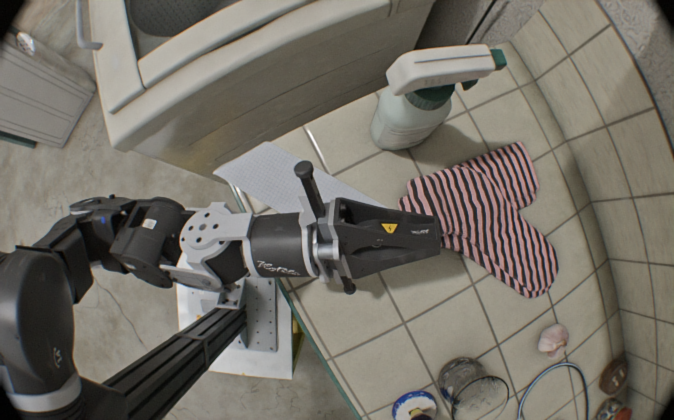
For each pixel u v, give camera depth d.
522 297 0.462
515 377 0.457
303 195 0.246
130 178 1.342
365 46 0.593
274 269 0.285
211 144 0.691
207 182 1.344
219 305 0.784
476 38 0.579
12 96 0.816
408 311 0.460
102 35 0.435
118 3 0.437
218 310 0.779
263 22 0.449
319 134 0.467
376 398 0.455
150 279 0.325
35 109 1.002
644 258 0.363
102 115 1.351
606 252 0.466
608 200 0.419
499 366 0.458
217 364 0.855
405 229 0.283
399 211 0.279
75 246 0.261
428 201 0.415
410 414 0.430
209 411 1.309
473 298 0.462
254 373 0.855
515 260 0.448
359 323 0.459
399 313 0.460
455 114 0.470
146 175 1.343
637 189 0.341
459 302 0.461
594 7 0.263
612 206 0.413
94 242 0.352
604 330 0.461
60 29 1.369
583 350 0.459
